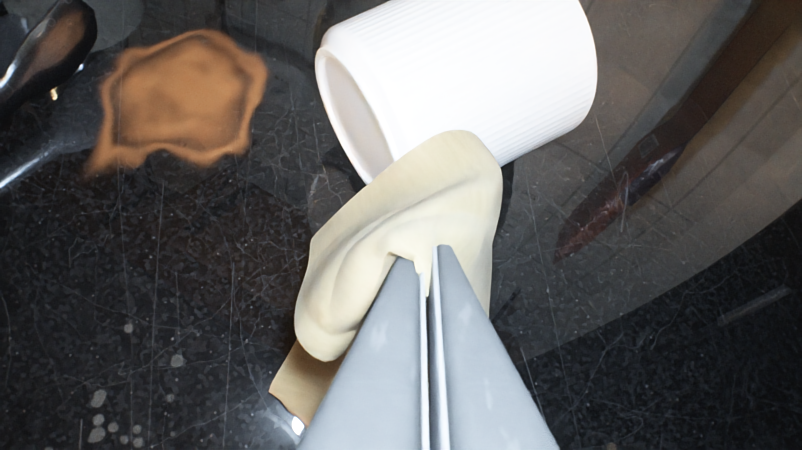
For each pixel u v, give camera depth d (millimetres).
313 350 140
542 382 227
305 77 263
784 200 278
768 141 290
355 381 86
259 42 266
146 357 208
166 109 247
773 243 268
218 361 212
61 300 211
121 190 230
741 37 315
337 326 133
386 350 93
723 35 314
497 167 174
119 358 207
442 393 87
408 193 180
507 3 190
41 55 221
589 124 277
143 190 232
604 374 232
